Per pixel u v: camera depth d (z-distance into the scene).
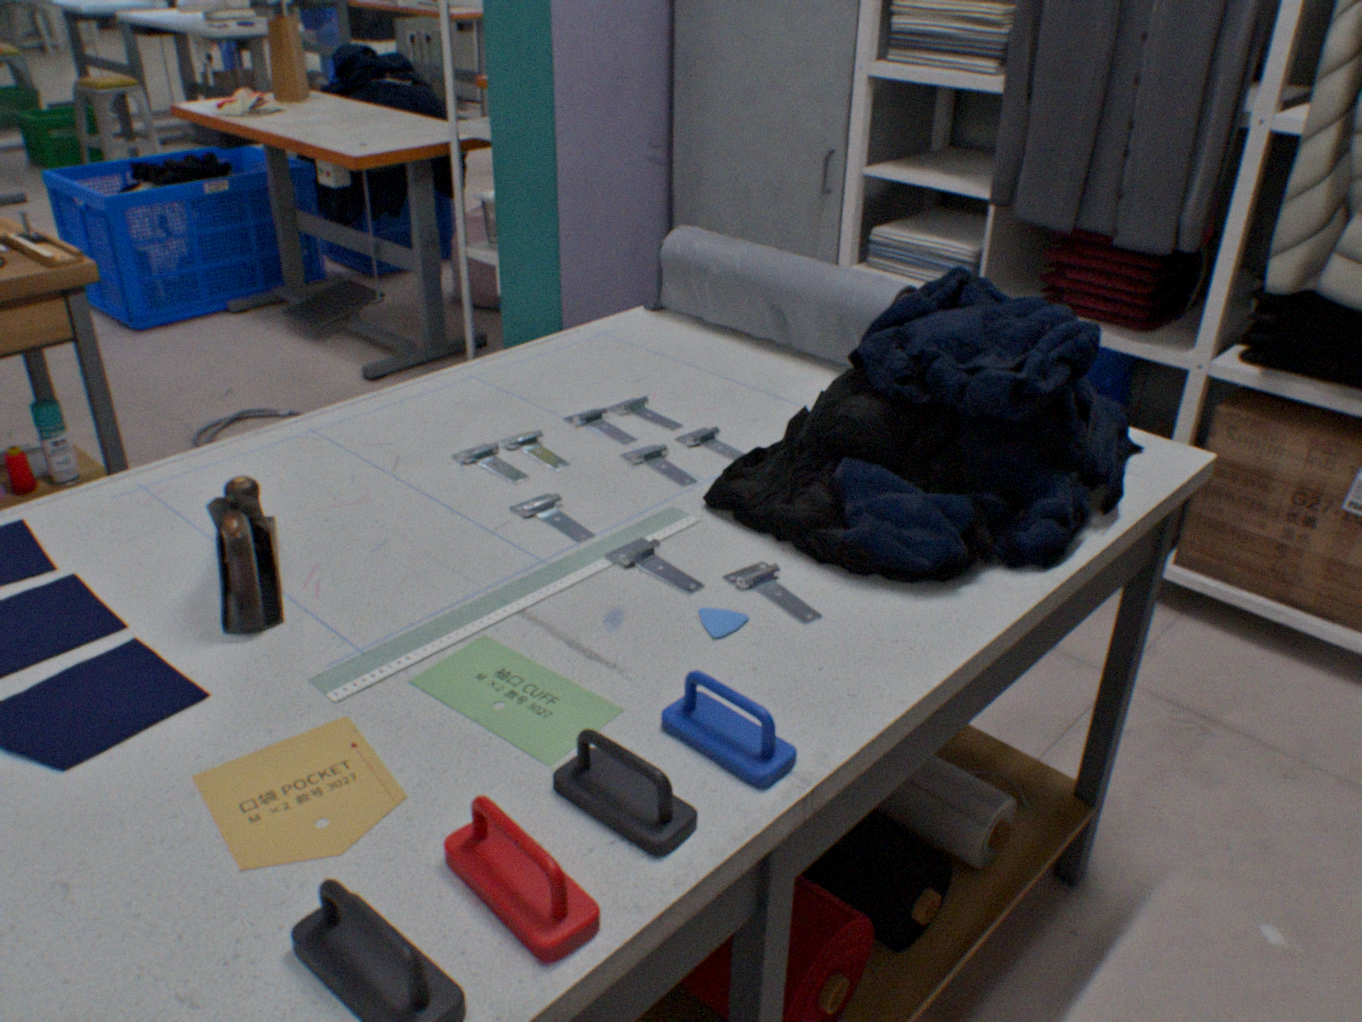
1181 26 2.105
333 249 4.943
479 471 1.480
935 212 3.024
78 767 0.976
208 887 0.862
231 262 4.340
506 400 1.685
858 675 1.109
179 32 6.743
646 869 0.885
